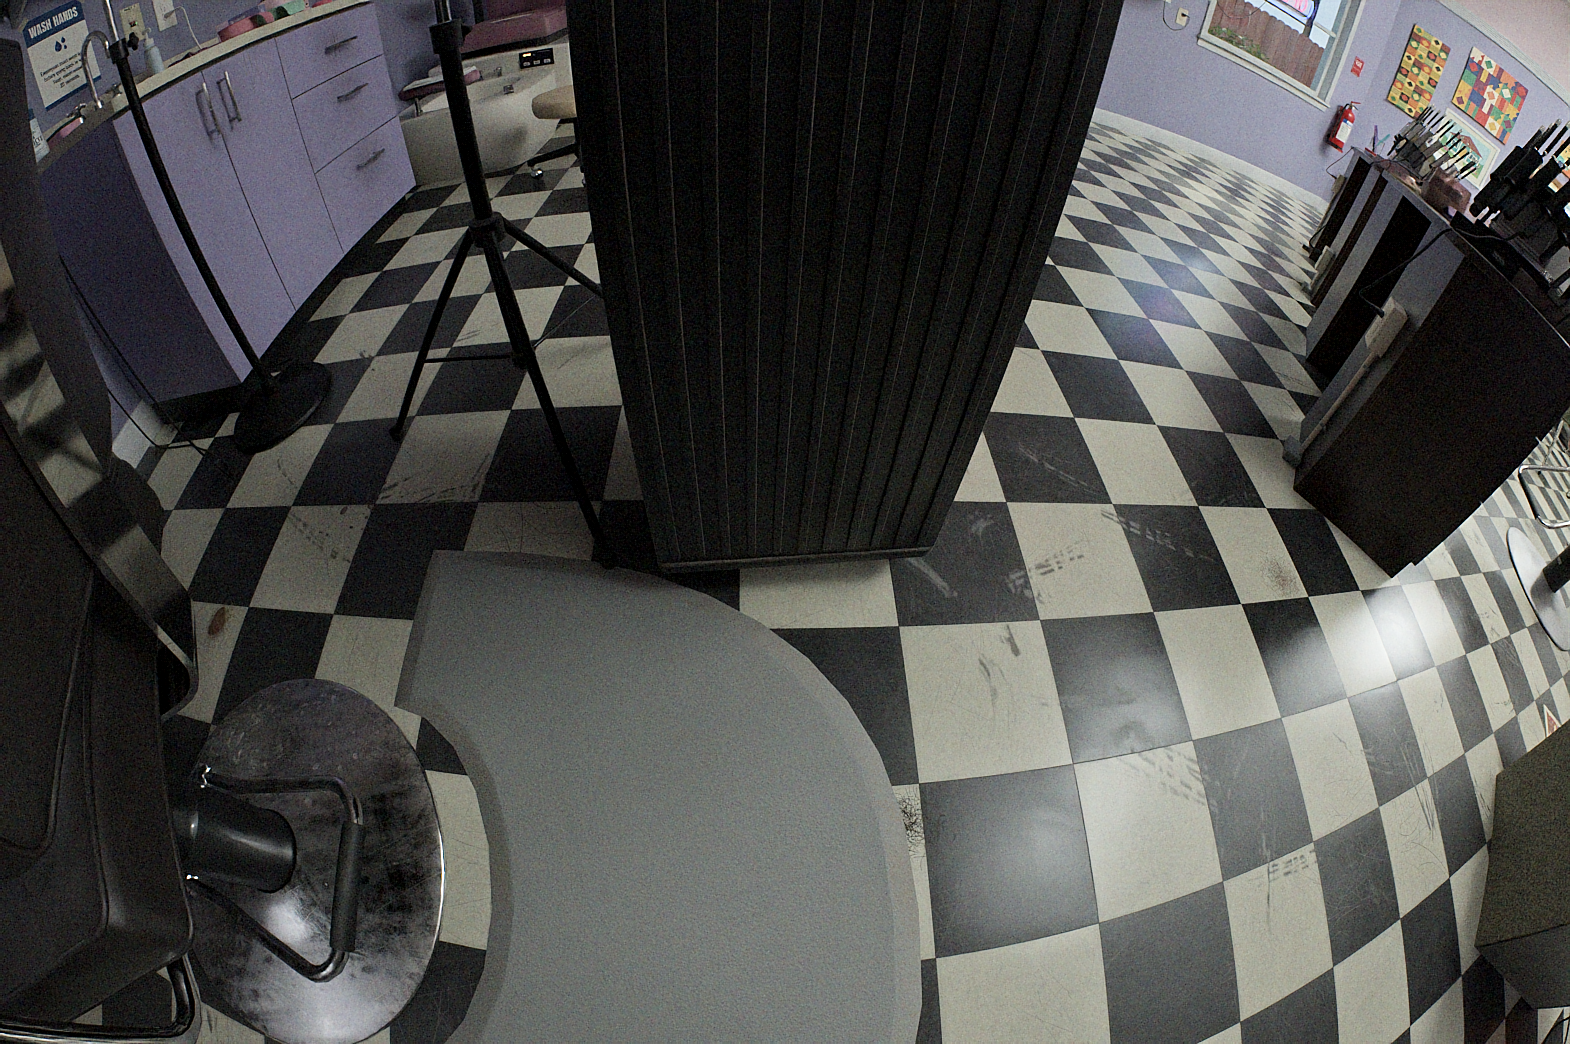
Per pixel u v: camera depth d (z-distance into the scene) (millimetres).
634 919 592
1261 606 908
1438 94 1802
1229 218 2332
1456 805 618
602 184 377
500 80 1968
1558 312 400
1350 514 1004
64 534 165
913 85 337
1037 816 697
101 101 462
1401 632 877
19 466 124
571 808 666
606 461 1017
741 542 778
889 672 817
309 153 1063
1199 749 747
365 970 479
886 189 404
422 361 883
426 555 879
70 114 387
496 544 902
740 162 380
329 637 772
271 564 837
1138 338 1396
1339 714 769
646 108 335
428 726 714
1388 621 894
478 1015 491
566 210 1641
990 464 1065
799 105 344
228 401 1039
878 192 410
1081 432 1141
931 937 604
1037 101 342
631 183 381
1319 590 936
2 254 86
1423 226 920
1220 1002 509
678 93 329
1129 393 1241
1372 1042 390
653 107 332
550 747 710
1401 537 907
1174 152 3105
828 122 359
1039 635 861
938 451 672
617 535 927
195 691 298
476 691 744
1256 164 3193
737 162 379
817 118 356
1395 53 1898
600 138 347
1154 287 1609
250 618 768
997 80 329
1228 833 663
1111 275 1609
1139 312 1487
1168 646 855
